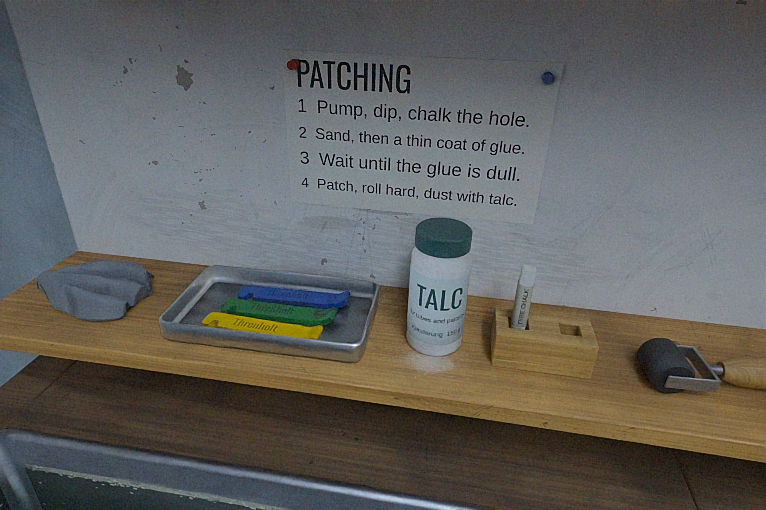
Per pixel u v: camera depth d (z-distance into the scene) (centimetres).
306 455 46.2
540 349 43.1
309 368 43.9
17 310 50.4
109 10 47.8
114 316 49.2
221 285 54.7
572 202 48.6
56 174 57.3
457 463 45.9
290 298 51.6
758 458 38.5
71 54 50.4
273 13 45.4
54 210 62.5
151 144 53.5
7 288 70.1
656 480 45.0
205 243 58.2
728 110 42.7
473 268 53.7
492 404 40.8
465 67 44.4
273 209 54.6
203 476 43.8
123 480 46.0
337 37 45.3
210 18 46.5
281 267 57.9
